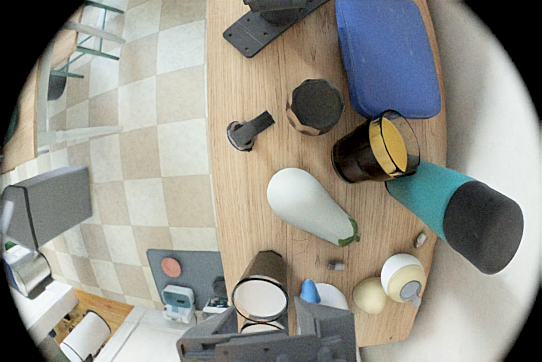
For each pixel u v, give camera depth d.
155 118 1.268
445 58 0.328
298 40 0.341
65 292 1.660
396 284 0.364
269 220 0.431
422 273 0.359
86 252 1.610
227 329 0.155
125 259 1.567
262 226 0.436
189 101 1.229
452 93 0.340
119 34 1.111
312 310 0.151
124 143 1.324
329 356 0.102
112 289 1.683
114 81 1.212
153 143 1.311
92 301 1.780
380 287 0.423
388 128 0.306
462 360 0.269
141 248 1.520
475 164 0.306
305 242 0.437
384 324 0.479
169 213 1.423
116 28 1.095
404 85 0.281
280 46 0.347
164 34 1.114
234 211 0.433
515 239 0.135
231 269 0.466
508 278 0.209
